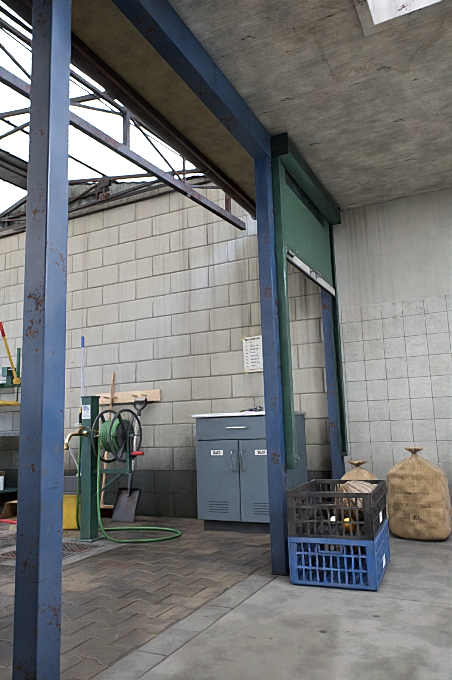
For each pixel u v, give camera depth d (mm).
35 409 1312
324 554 2438
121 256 5177
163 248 4961
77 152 4772
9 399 5615
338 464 3829
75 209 5371
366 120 2973
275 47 2379
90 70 2434
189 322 4725
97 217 5384
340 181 3704
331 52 2422
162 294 4898
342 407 3879
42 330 1336
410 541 3306
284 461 2774
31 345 1347
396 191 3893
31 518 1272
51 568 1277
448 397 3686
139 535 3796
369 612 2085
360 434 3924
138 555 3184
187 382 4654
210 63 2413
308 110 2861
